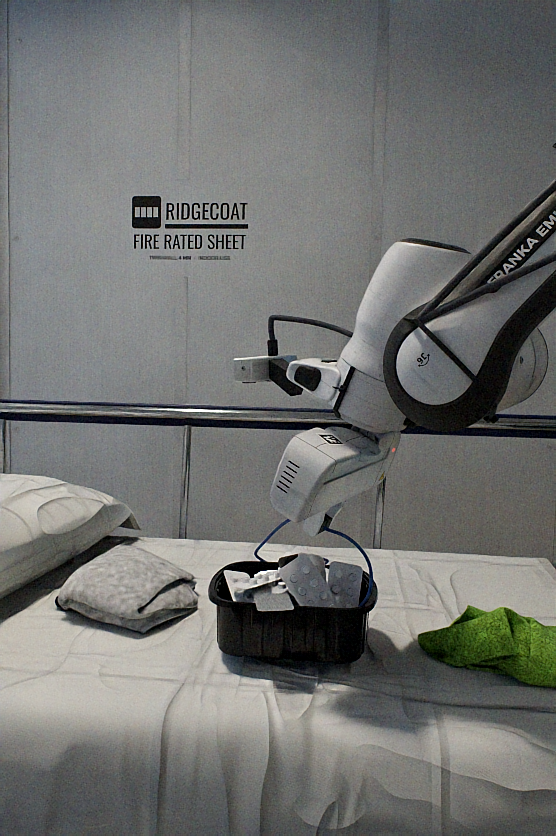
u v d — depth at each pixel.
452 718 0.625
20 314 2.115
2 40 2.054
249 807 0.592
